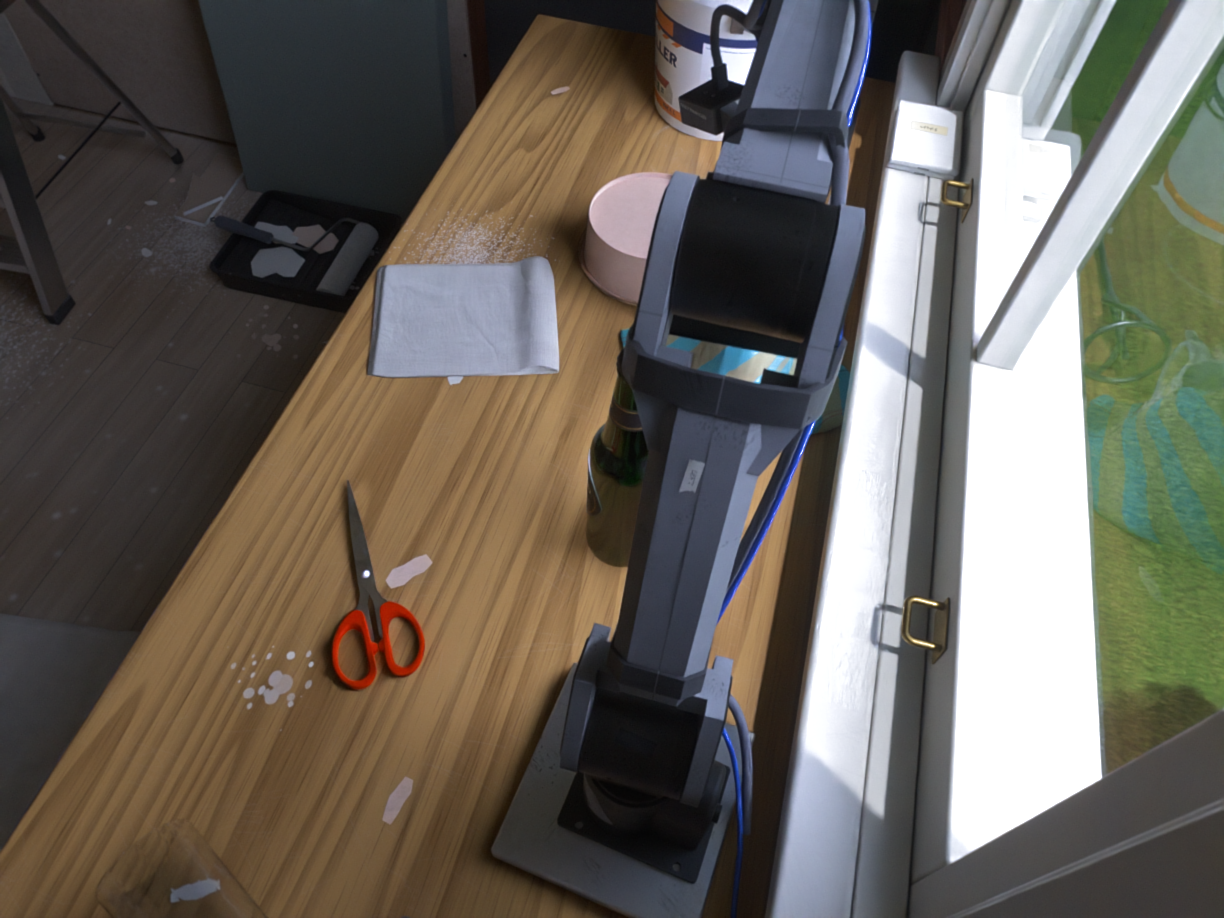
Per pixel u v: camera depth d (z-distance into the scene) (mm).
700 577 406
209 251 2069
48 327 1910
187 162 2256
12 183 1751
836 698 606
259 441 1759
